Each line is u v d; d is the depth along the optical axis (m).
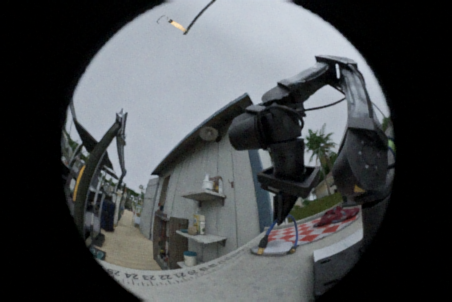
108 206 0.627
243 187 0.742
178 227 0.750
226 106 1.044
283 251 0.106
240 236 0.529
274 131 0.120
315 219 0.266
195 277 0.053
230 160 0.986
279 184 0.122
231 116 1.332
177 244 0.617
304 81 0.102
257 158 0.779
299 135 0.105
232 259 0.128
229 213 0.688
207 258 0.517
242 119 0.166
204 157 1.327
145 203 1.983
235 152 0.999
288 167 0.117
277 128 0.114
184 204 1.096
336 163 0.063
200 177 1.156
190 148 1.843
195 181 1.181
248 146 0.160
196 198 0.840
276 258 0.098
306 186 0.082
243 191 0.723
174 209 1.182
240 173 0.830
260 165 0.730
